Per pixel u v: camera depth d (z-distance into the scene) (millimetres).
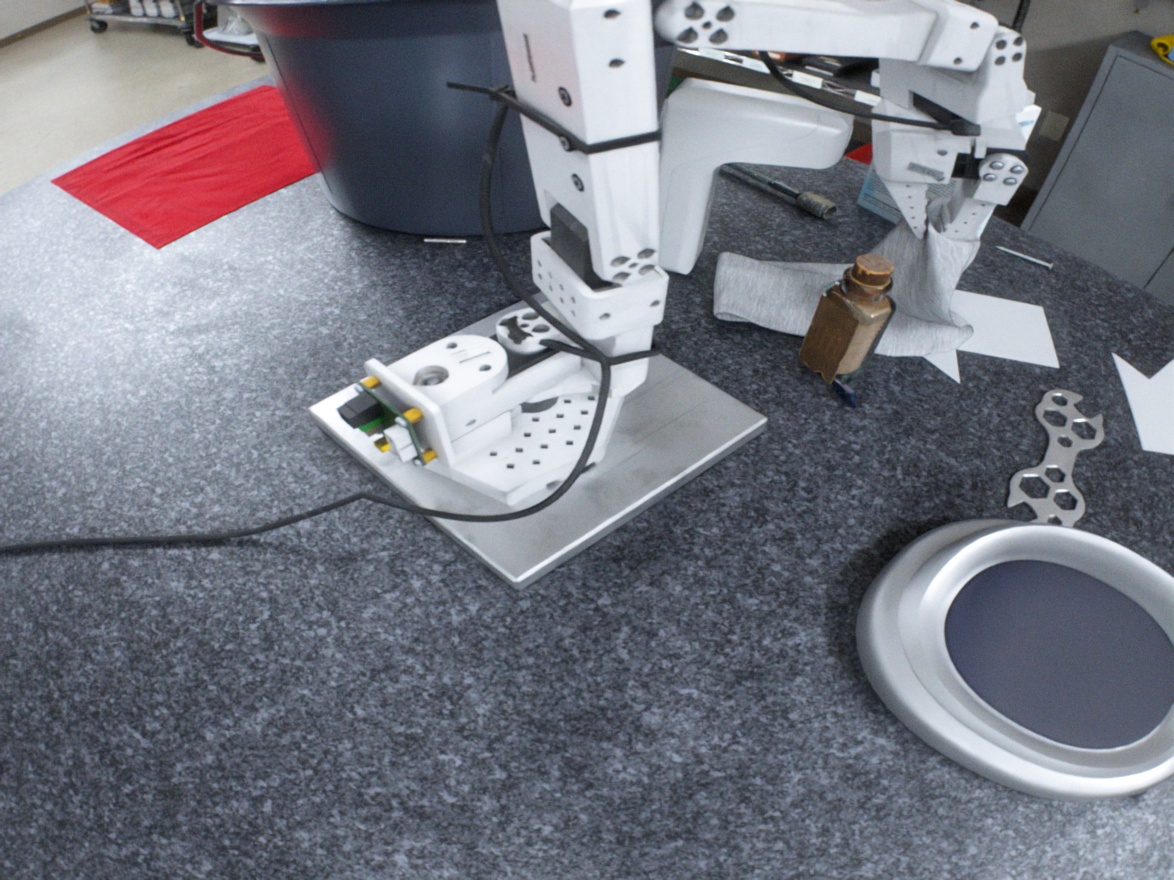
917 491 381
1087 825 266
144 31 3516
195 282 477
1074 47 1549
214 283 475
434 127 398
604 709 312
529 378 329
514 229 498
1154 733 273
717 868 267
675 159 387
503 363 314
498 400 327
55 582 338
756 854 270
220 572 347
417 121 393
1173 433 408
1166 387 432
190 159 584
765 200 536
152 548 354
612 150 221
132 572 345
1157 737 271
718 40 194
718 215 521
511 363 327
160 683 310
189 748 291
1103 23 1417
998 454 397
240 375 424
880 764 294
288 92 403
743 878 263
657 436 381
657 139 221
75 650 316
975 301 472
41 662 310
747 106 345
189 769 285
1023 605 316
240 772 286
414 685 317
